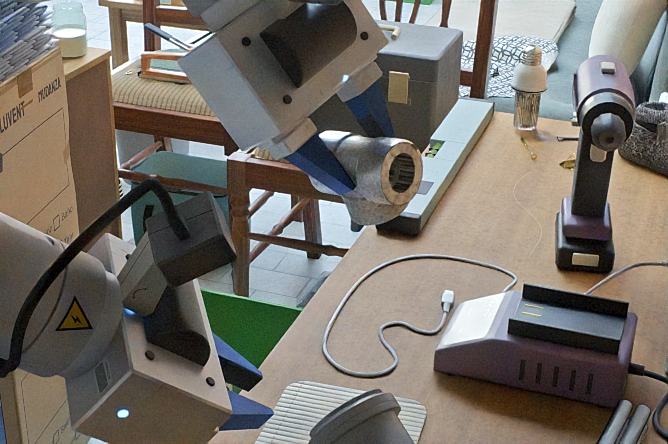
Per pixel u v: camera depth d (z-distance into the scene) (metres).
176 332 0.640
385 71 2.131
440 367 0.956
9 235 0.594
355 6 0.772
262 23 0.727
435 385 0.948
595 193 1.132
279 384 0.944
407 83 2.114
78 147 2.310
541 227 1.227
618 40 2.476
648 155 1.371
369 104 0.788
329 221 2.959
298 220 2.948
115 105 2.489
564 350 0.913
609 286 1.110
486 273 1.129
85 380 0.636
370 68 0.791
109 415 0.624
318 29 0.727
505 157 1.405
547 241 1.197
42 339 0.605
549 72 2.777
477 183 1.331
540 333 0.923
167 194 0.601
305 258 2.768
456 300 1.079
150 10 2.794
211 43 0.710
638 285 1.113
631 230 1.225
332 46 0.736
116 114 2.496
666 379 0.934
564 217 1.152
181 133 2.458
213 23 0.742
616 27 2.471
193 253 0.617
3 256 0.585
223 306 2.171
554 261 1.156
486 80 2.384
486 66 2.367
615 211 1.268
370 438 0.684
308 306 1.062
